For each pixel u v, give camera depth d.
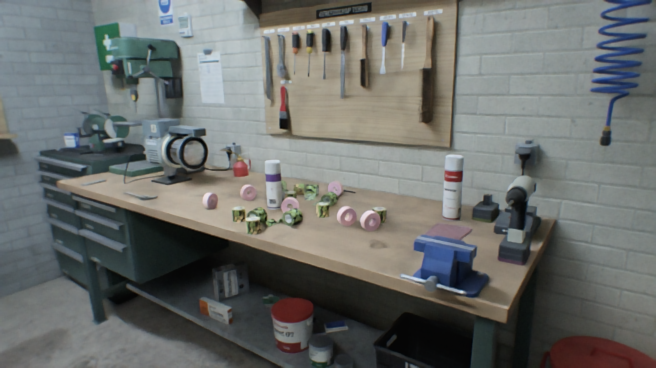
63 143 3.031
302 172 2.212
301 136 2.161
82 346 2.290
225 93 2.430
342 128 1.975
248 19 2.199
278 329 1.886
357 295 2.174
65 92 2.998
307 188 1.863
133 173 2.346
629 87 1.193
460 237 1.360
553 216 1.533
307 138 2.140
